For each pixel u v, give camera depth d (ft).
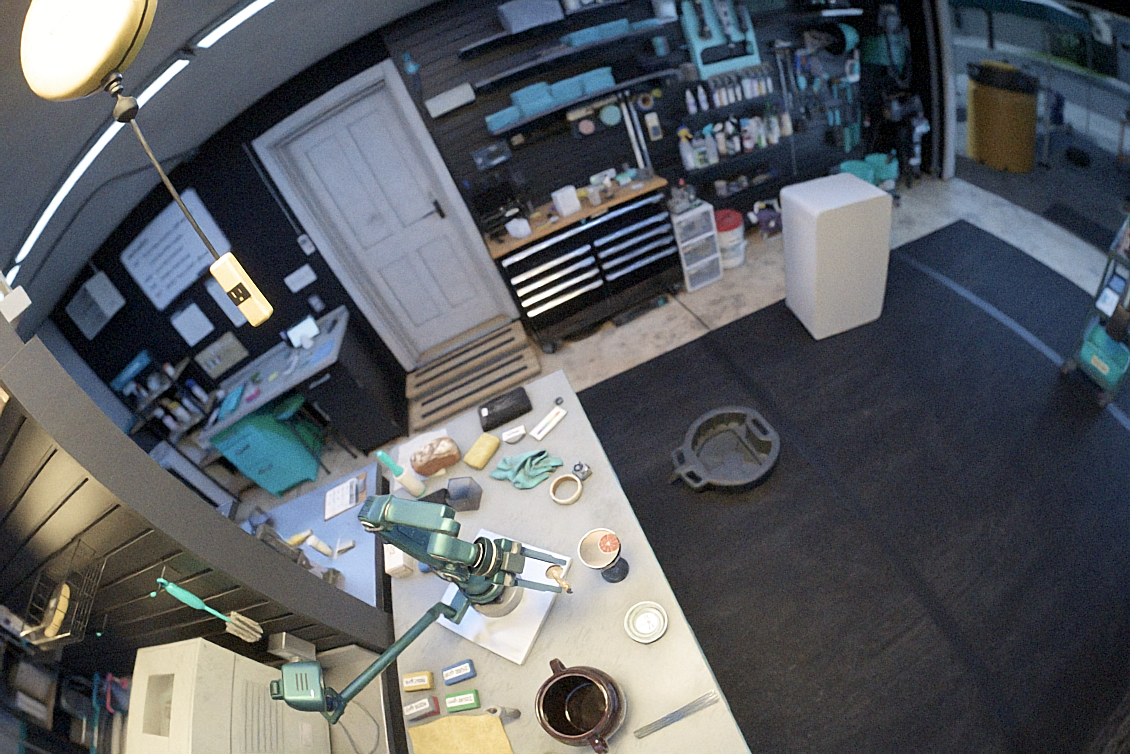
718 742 1.929
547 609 3.021
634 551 3.202
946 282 7.154
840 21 7.650
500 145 8.020
